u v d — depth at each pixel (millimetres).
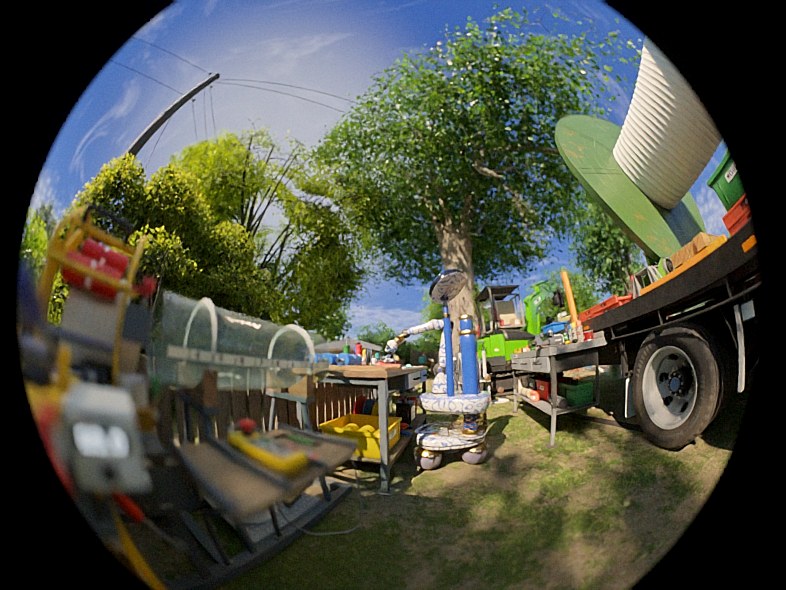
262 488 219
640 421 542
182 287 1792
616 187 885
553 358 1231
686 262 270
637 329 814
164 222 1477
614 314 952
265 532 370
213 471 213
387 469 910
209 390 443
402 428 1578
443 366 1425
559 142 1153
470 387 1241
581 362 1157
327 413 1663
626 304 809
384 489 872
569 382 1347
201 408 408
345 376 1108
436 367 1444
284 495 220
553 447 1011
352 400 2107
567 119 1171
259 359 651
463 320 1392
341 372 1120
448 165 6721
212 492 146
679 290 331
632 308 747
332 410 1755
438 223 9527
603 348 1172
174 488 172
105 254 191
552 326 2362
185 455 199
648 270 668
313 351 944
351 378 1118
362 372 1080
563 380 1482
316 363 968
